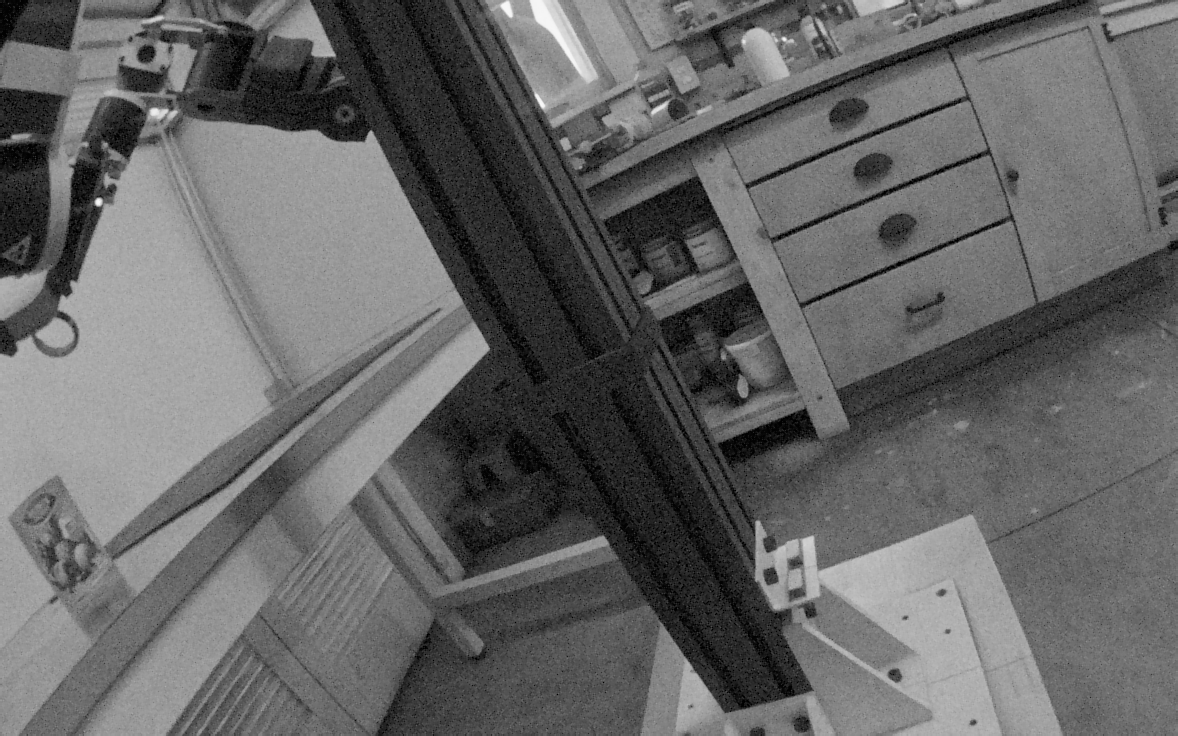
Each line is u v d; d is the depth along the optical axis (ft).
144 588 0.820
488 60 0.863
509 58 0.948
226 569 1.043
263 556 1.148
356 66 0.818
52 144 0.491
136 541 1.523
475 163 0.870
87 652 0.660
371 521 4.595
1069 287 5.002
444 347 2.128
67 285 1.104
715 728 1.517
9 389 2.124
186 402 3.425
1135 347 4.471
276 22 3.280
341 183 3.728
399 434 1.745
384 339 3.005
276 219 3.862
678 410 1.079
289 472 1.272
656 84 5.704
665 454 1.028
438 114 0.843
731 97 4.821
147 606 0.811
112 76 3.769
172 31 1.267
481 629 5.544
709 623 1.166
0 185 0.424
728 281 5.489
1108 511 3.302
